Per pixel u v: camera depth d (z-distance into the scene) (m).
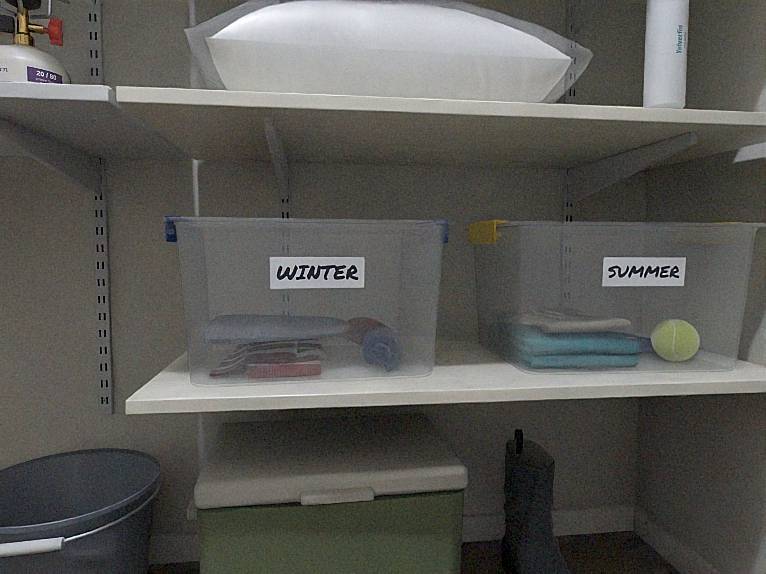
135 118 0.680
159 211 0.998
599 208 1.110
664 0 0.733
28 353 0.984
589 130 0.726
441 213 1.068
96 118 0.668
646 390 0.699
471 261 1.082
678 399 1.027
